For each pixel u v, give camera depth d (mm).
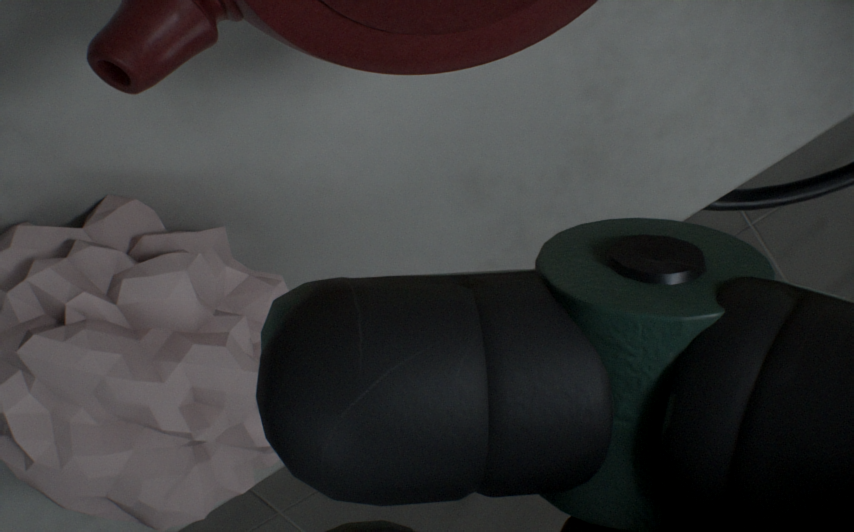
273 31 273
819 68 392
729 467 81
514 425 83
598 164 394
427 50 282
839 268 1862
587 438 84
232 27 343
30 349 332
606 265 87
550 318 84
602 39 370
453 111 372
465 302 85
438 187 386
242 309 357
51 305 340
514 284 86
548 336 84
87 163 356
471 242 400
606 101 382
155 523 359
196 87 350
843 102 401
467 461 84
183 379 342
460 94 370
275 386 84
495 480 85
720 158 403
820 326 81
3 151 348
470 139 379
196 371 342
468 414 83
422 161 380
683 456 82
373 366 82
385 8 269
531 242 405
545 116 380
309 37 275
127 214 360
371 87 362
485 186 389
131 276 341
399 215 388
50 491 350
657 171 400
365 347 82
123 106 349
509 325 84
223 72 350
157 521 358
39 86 340
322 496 1888
